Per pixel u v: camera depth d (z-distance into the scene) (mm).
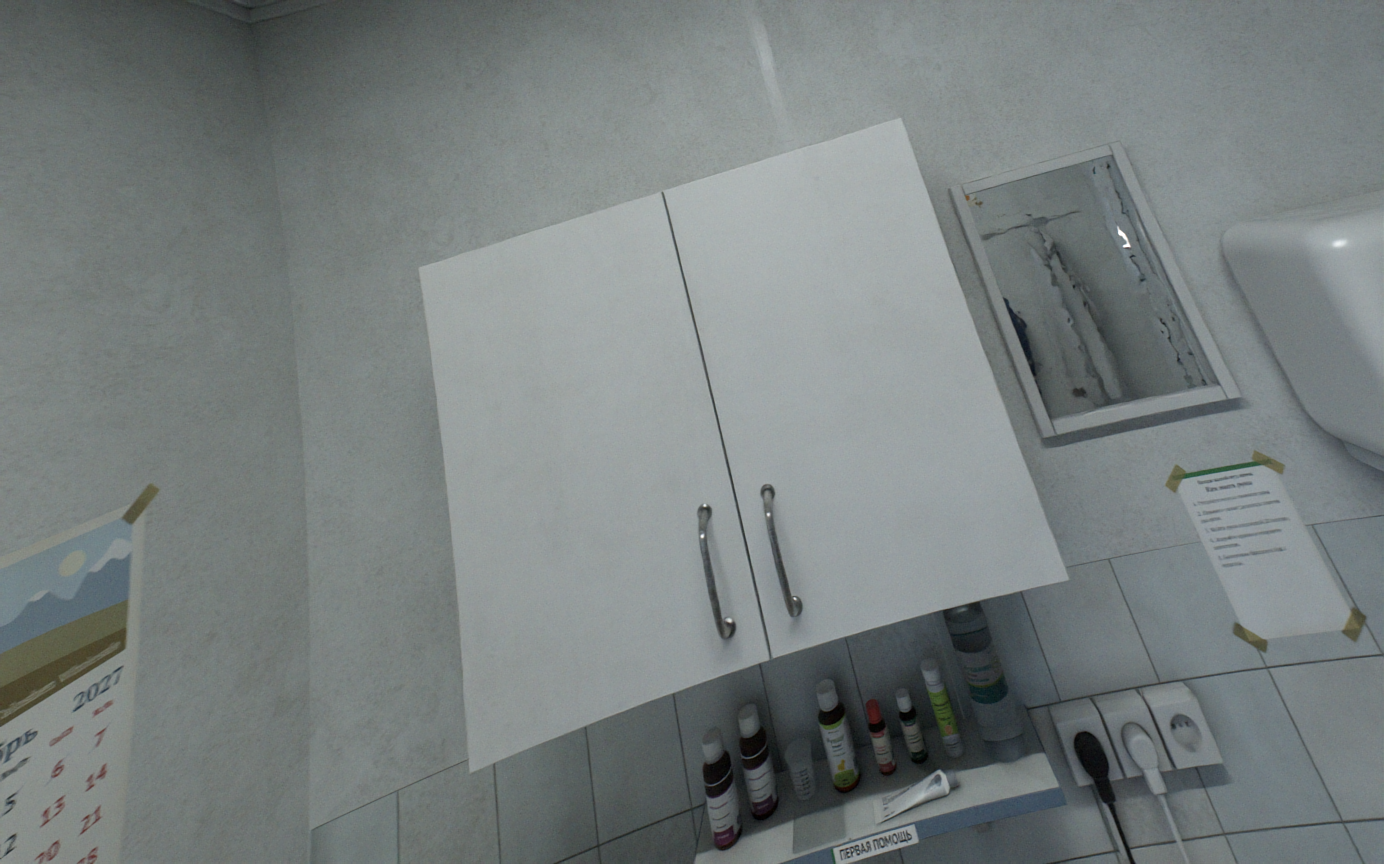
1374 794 1080
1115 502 1158
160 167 1200
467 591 947
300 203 1395
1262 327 1138
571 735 1177
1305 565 1123
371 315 1339
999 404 920
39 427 971
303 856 1188
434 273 1031
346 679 1230
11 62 1063
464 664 932
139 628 1024
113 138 1148
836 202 989
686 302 985
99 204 1100
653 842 1143
